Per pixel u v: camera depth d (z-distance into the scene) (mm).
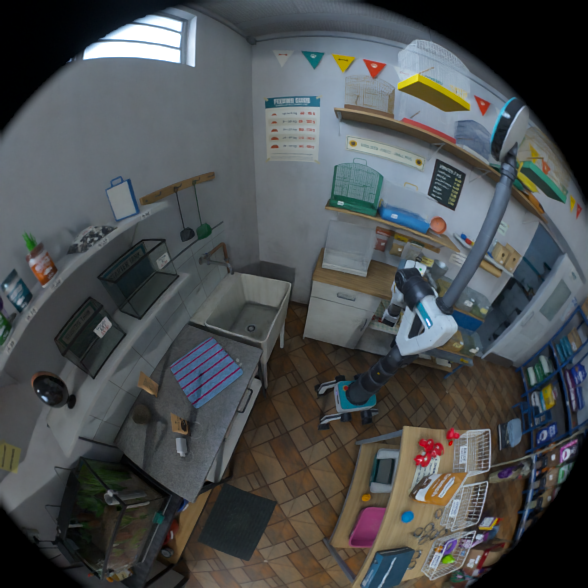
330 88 572
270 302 1542
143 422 658
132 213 412
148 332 814
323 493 1050
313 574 471
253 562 590
